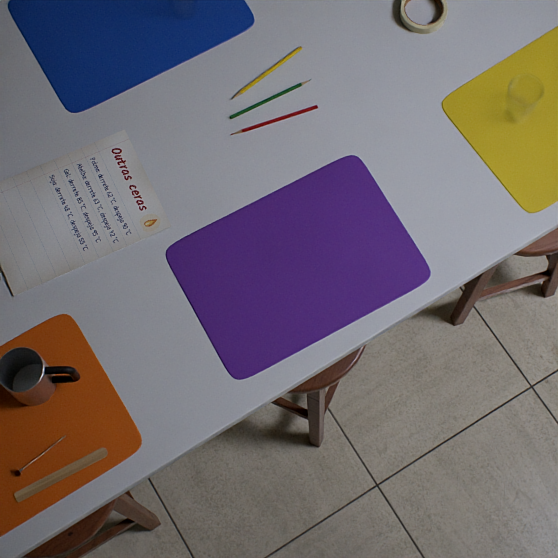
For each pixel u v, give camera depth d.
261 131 1.936
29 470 1.731
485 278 2.384
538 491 2.497
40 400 1.744
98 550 2.449
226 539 2.458
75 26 2.004
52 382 1.745
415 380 2.582
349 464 2.515
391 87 1.967
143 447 1.745
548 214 1.884
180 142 1.928
